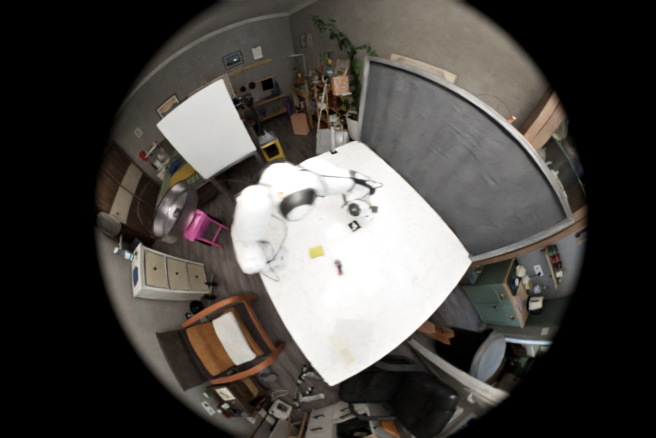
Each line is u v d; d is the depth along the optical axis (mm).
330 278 751
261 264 458
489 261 713
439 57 592
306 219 913
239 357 657
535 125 178
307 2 655
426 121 653
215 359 583
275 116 3152
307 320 645
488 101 535
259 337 882
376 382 640
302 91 2118
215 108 776
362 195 654
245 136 1185
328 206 958
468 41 295
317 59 1707
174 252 1494
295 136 2644
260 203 327
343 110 1714
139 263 459
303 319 647
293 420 562
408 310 662
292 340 1163
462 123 476
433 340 1110
